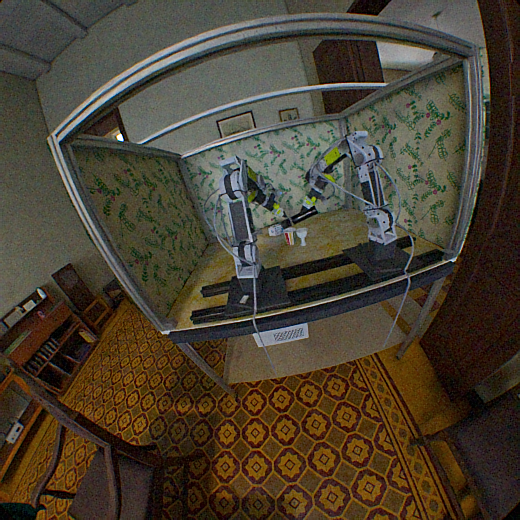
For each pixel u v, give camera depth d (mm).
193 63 227
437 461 265
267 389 986
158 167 806
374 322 979
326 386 900
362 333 945
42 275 1331
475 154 269
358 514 269
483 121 219
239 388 1032
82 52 942
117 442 319
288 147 1069
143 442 712
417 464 348
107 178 457
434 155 446
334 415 732
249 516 355
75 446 578
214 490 478
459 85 231
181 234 941
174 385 1121
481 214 400
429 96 351
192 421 855
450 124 331
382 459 445
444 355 625
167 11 917
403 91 444
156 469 376
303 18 168
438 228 532
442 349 648
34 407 657
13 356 649
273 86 1529
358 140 475
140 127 1637
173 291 742
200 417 877
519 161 196
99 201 417
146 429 799
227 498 440
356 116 816
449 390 528
